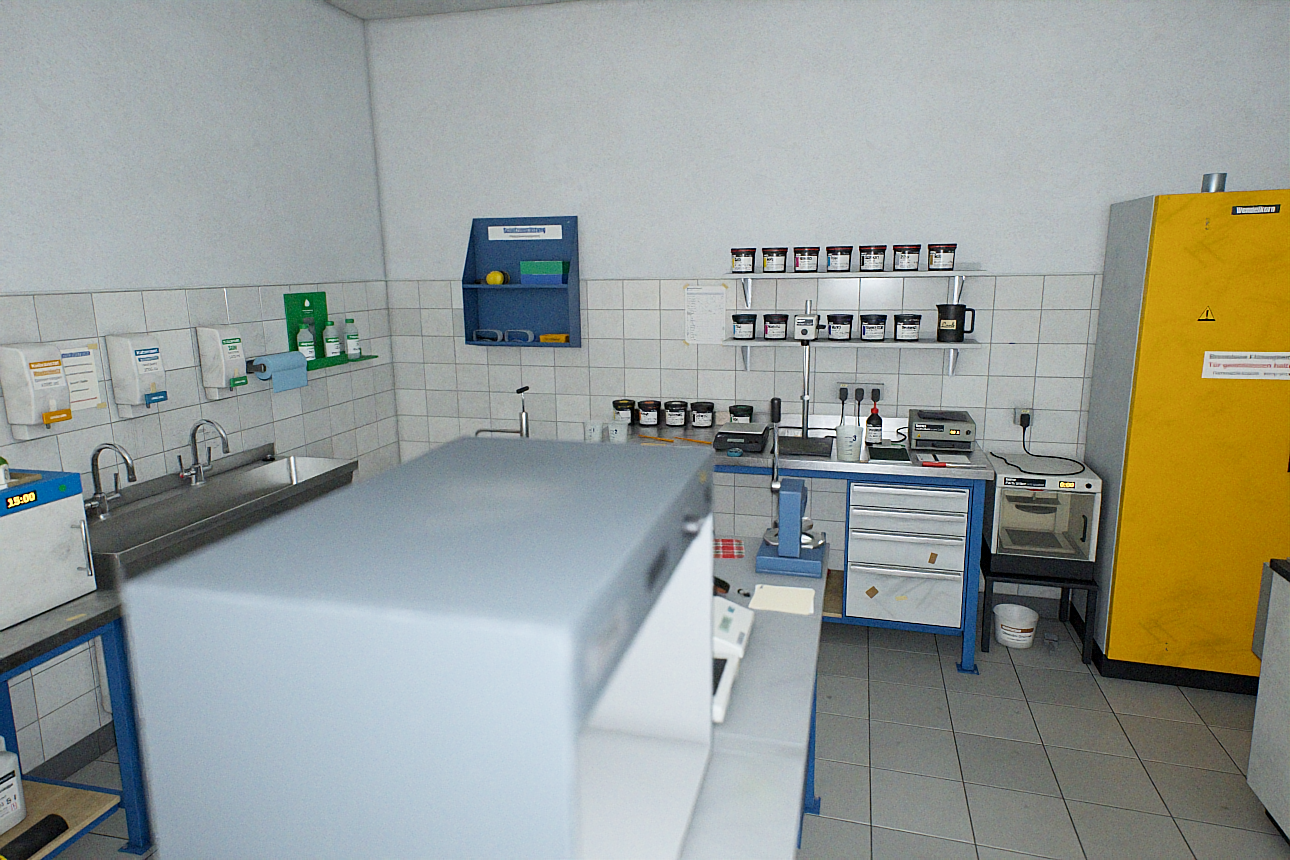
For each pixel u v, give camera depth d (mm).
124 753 2443
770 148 3879
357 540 909
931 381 3890
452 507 1025
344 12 4137
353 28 4210
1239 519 3123
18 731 2693
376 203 4445
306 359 3829
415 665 722
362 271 4343
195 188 3269
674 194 4040
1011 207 3658
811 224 3896
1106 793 2690
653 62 3945
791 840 1227
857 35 3688
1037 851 2432
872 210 3812
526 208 4259
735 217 3983
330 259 4083
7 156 2584
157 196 3101
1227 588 3181
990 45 3561
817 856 2408
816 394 4045
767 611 2009
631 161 4065
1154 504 3188
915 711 3156
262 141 3612
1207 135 3423
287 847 803
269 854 811
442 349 4549
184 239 3225
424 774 743
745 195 3951
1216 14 3341
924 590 3435
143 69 3033
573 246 4149
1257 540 3122
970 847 2445
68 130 2767
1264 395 3023
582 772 1354
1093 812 2600
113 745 3020
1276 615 2461
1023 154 3606
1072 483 3406
